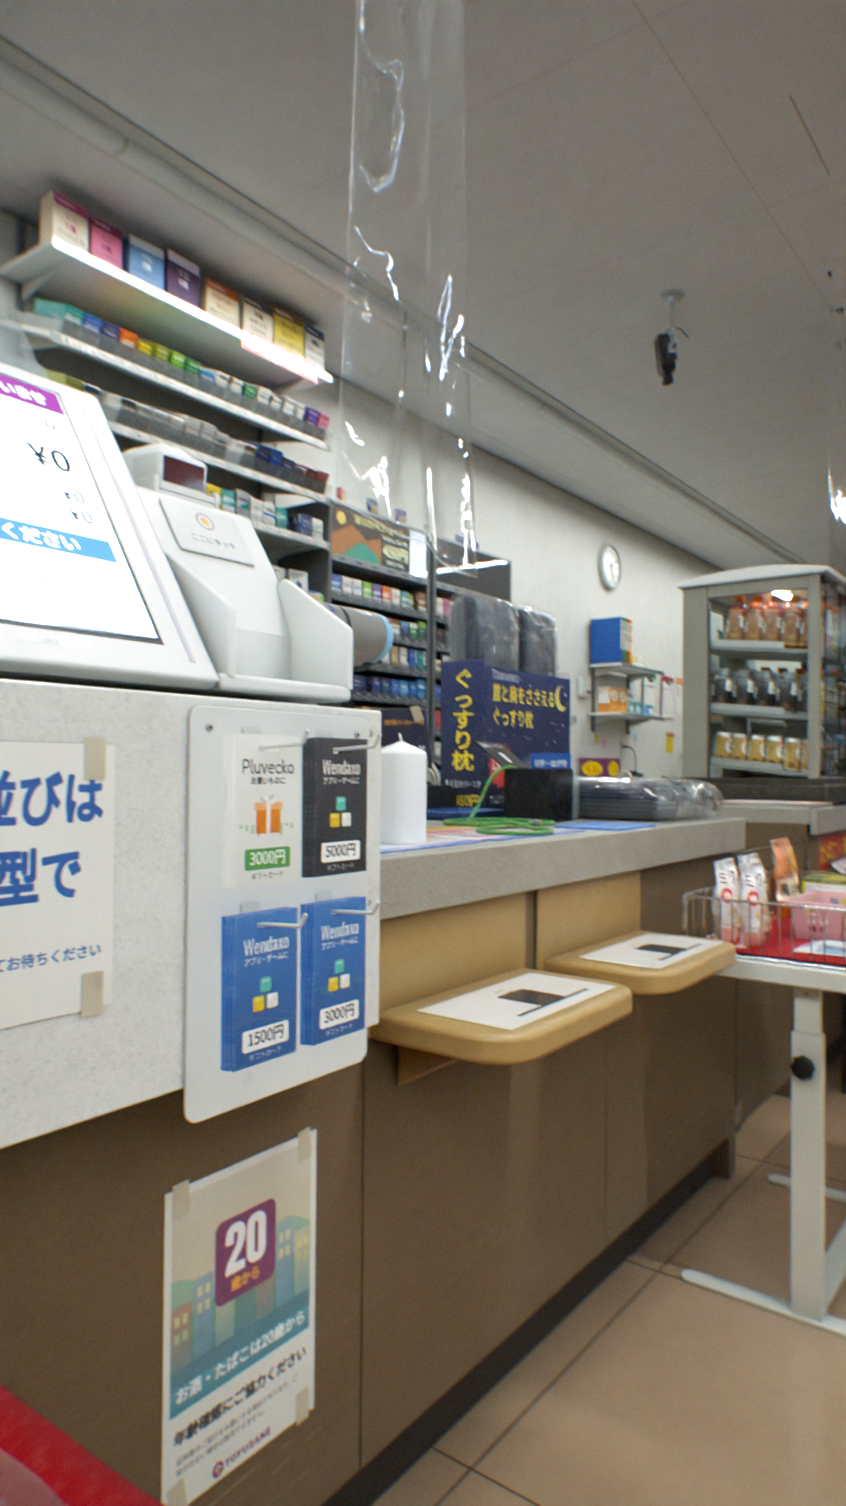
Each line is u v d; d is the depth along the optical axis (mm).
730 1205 1950
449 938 1214
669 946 1502
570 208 2967
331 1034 885
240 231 3035
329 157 2728
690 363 4090
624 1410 1323
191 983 781
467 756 2071
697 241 3147
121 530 862
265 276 3392
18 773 663
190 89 2459
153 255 3090
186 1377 880
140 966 746
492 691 2061
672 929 1821
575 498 6080
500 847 1272
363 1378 1084
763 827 2650
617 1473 1204
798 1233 1550
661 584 7194
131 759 740
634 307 3599
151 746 755
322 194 2905
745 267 3307
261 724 845
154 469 998
